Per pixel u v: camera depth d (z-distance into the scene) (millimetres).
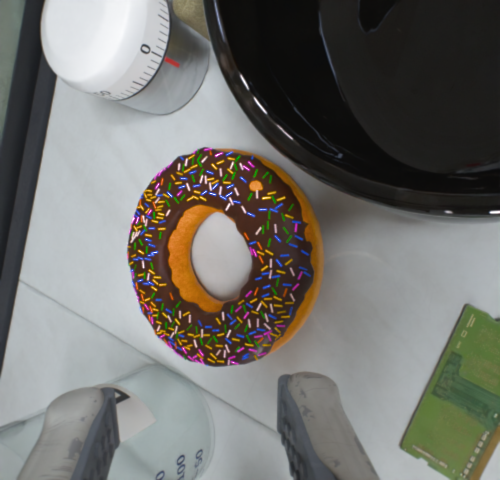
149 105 220
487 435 165
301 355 204
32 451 79
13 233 299
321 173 112
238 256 219
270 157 210
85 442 80
